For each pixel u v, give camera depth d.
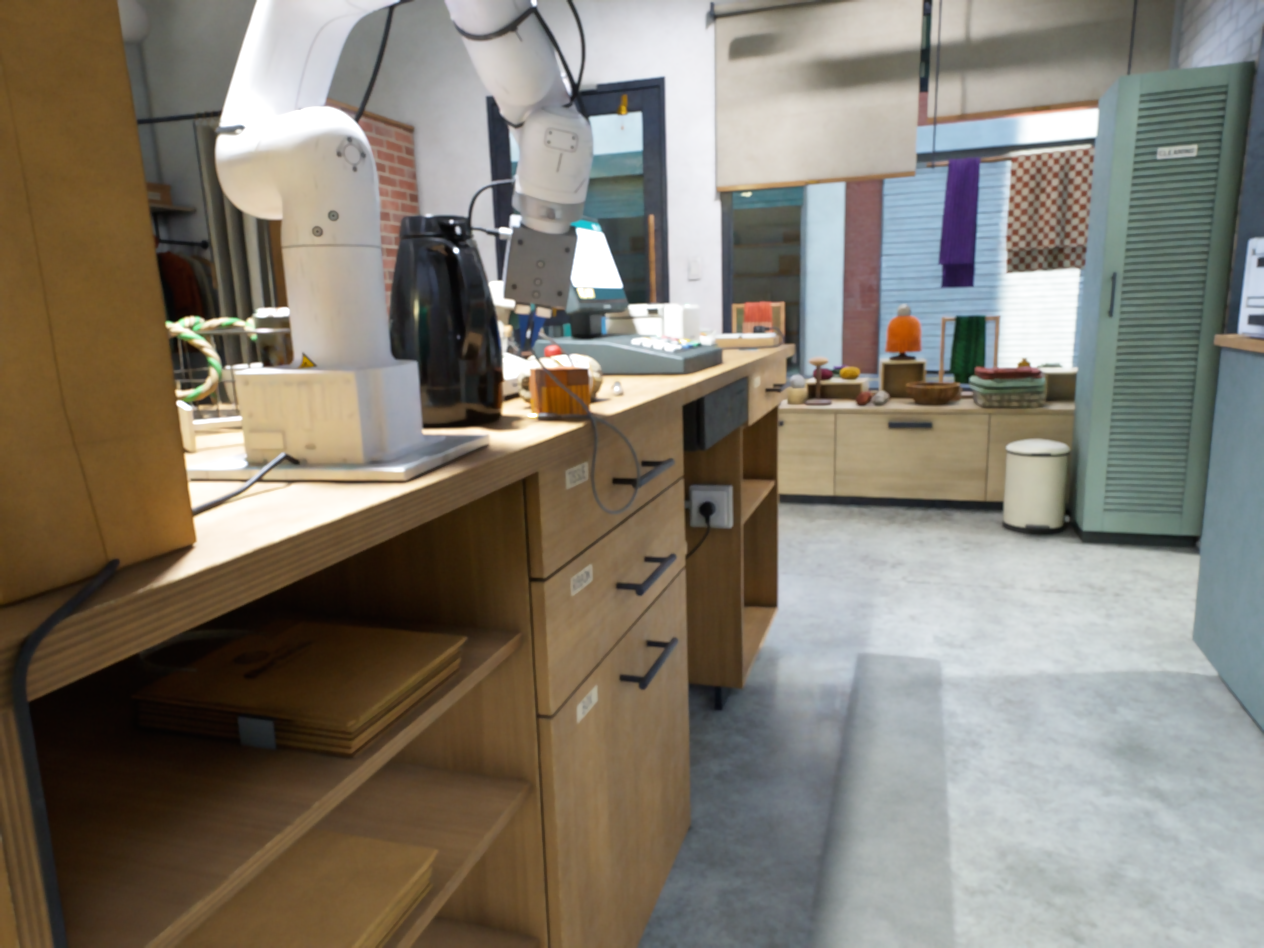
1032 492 3.802
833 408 4.346
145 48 5.868
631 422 1.158
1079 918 1.496
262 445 0.717
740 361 1.944
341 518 0.581
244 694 0.756
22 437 0.429
